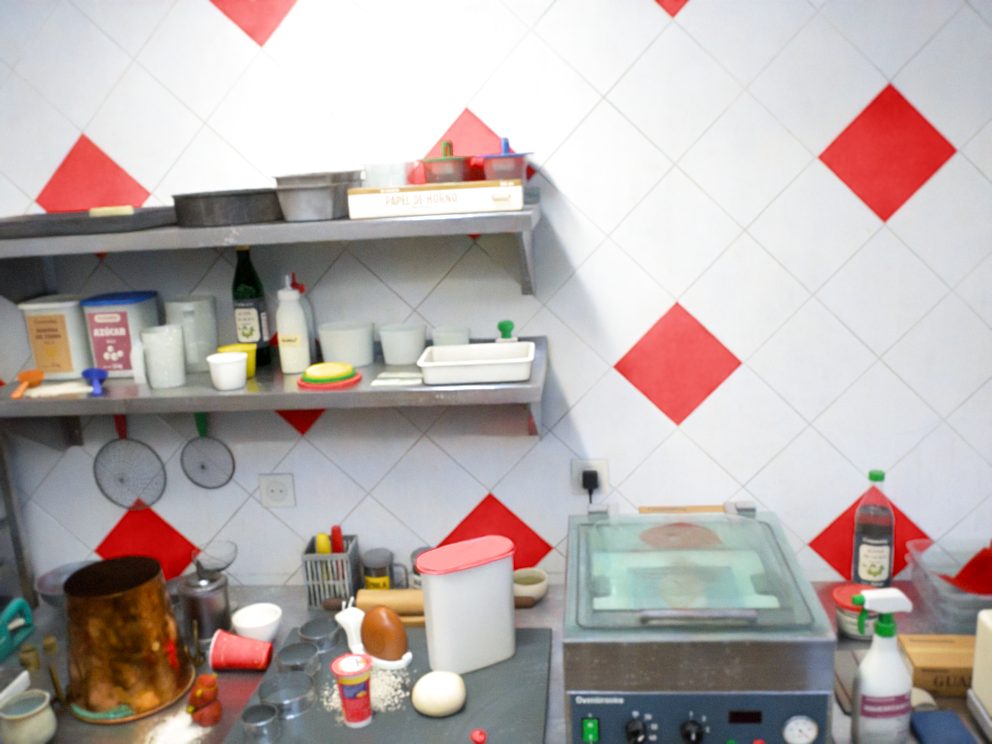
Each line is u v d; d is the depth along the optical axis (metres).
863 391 1.974
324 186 1.695
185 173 2.005
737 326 1.968
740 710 1.394
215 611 1.911
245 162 1.986
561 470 2.085
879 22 1.796
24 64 1.982
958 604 1.912
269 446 2.141
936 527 2.031
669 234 1.935
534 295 1.937
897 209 1.878
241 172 1.993
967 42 1.788
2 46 1.977
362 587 2.145
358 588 2.104
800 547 2.073
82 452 2.193
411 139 1.940
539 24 1.860
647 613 1.351
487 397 1.726
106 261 2.071
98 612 1.641
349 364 1.850
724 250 1.933
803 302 1.942
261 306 1.978
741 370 1.990
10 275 1.968
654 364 2.005
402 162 1.954
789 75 1.836
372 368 1.924
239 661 1.797
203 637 1.912
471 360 1.881
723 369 1.993
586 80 1.878
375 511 2.154
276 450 2.141
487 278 1.996
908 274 1.906
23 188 2.049
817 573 2.084
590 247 1.958
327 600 1.983
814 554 2.074
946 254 1.889
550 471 2.088
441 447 2.100
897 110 1.832
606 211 1.937
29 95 1.997
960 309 1.913
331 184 1.689
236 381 1.805
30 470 2.219
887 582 1.912
